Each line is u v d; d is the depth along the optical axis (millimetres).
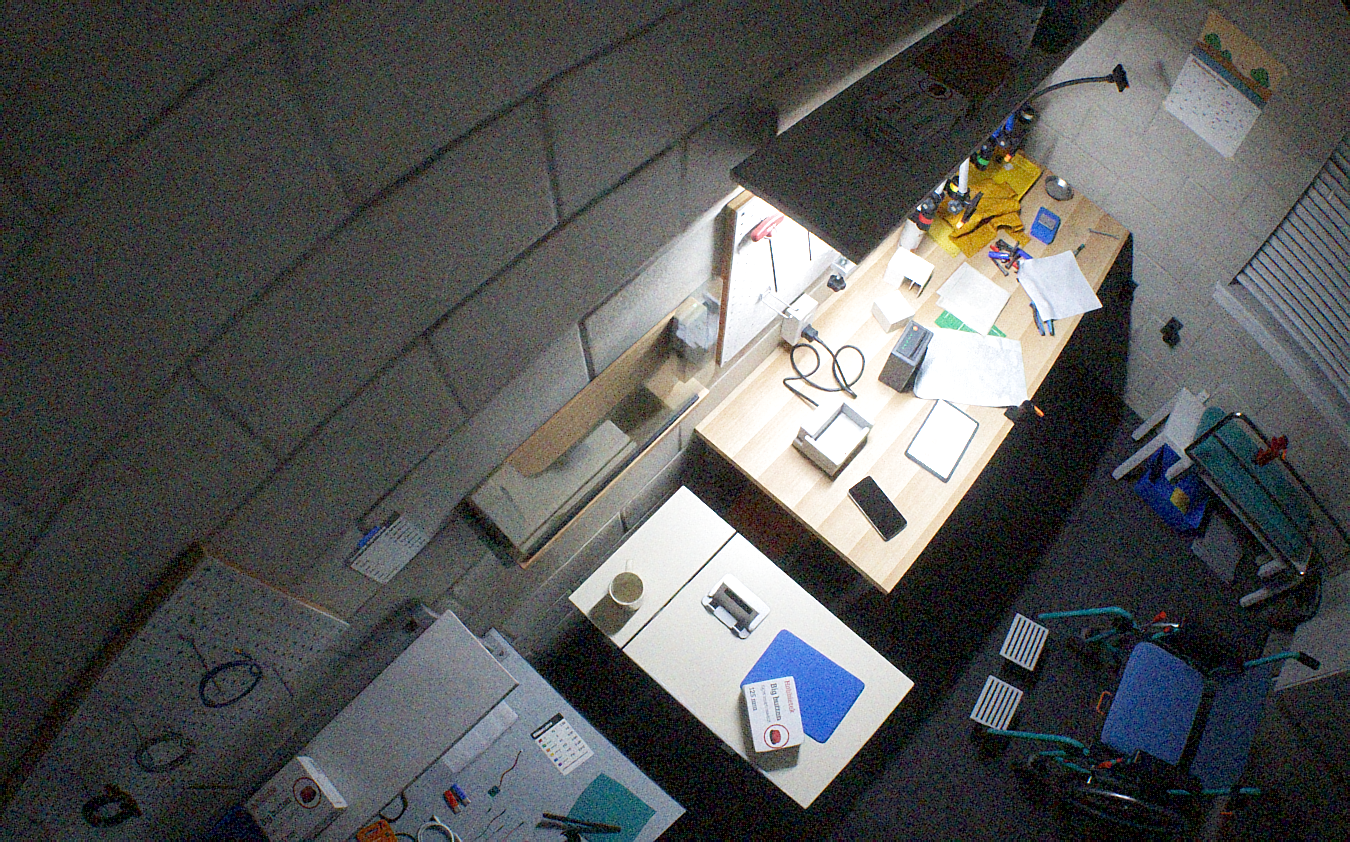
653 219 941
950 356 1815
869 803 2103
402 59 471
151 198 370
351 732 1049
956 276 1925
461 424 917
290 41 381
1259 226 1597
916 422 1734
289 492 707
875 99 972
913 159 988
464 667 1107
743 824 2087
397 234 604
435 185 600
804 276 1529
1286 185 1414
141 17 274
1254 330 1838
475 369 855
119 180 338
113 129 310
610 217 860
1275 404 1928
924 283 1857
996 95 1058
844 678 1585
